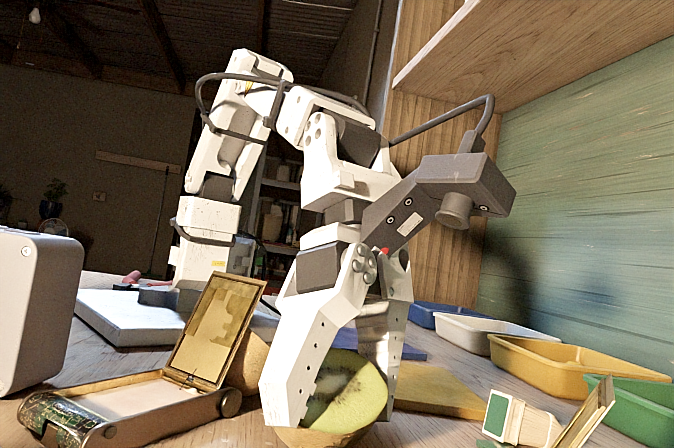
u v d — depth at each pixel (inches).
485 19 21.47
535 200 28.22
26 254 8.75
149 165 195.17
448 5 33.26
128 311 15.88
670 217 19.06
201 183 16.83
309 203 9.98
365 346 9.85
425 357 18.17
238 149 17.23
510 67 25.98
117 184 193.28
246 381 10.21
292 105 11.21
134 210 194.34
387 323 9.64
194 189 16.77
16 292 8.70
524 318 27.36
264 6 115.72
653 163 20.31
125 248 193.31
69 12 112.67
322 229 9.33
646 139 20.89
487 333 20.84
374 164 11.06
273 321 18.33
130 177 194.33
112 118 193.50
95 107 192.33
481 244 33.35
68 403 7.72
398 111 32.35
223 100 15.27
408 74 29.18
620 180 21.96
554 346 20.33
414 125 32.55
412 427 10.72
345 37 126.26
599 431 12.75
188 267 16.52
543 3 19.56
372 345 9.74
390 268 9.73
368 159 10.88
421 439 10.09
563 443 5.02
